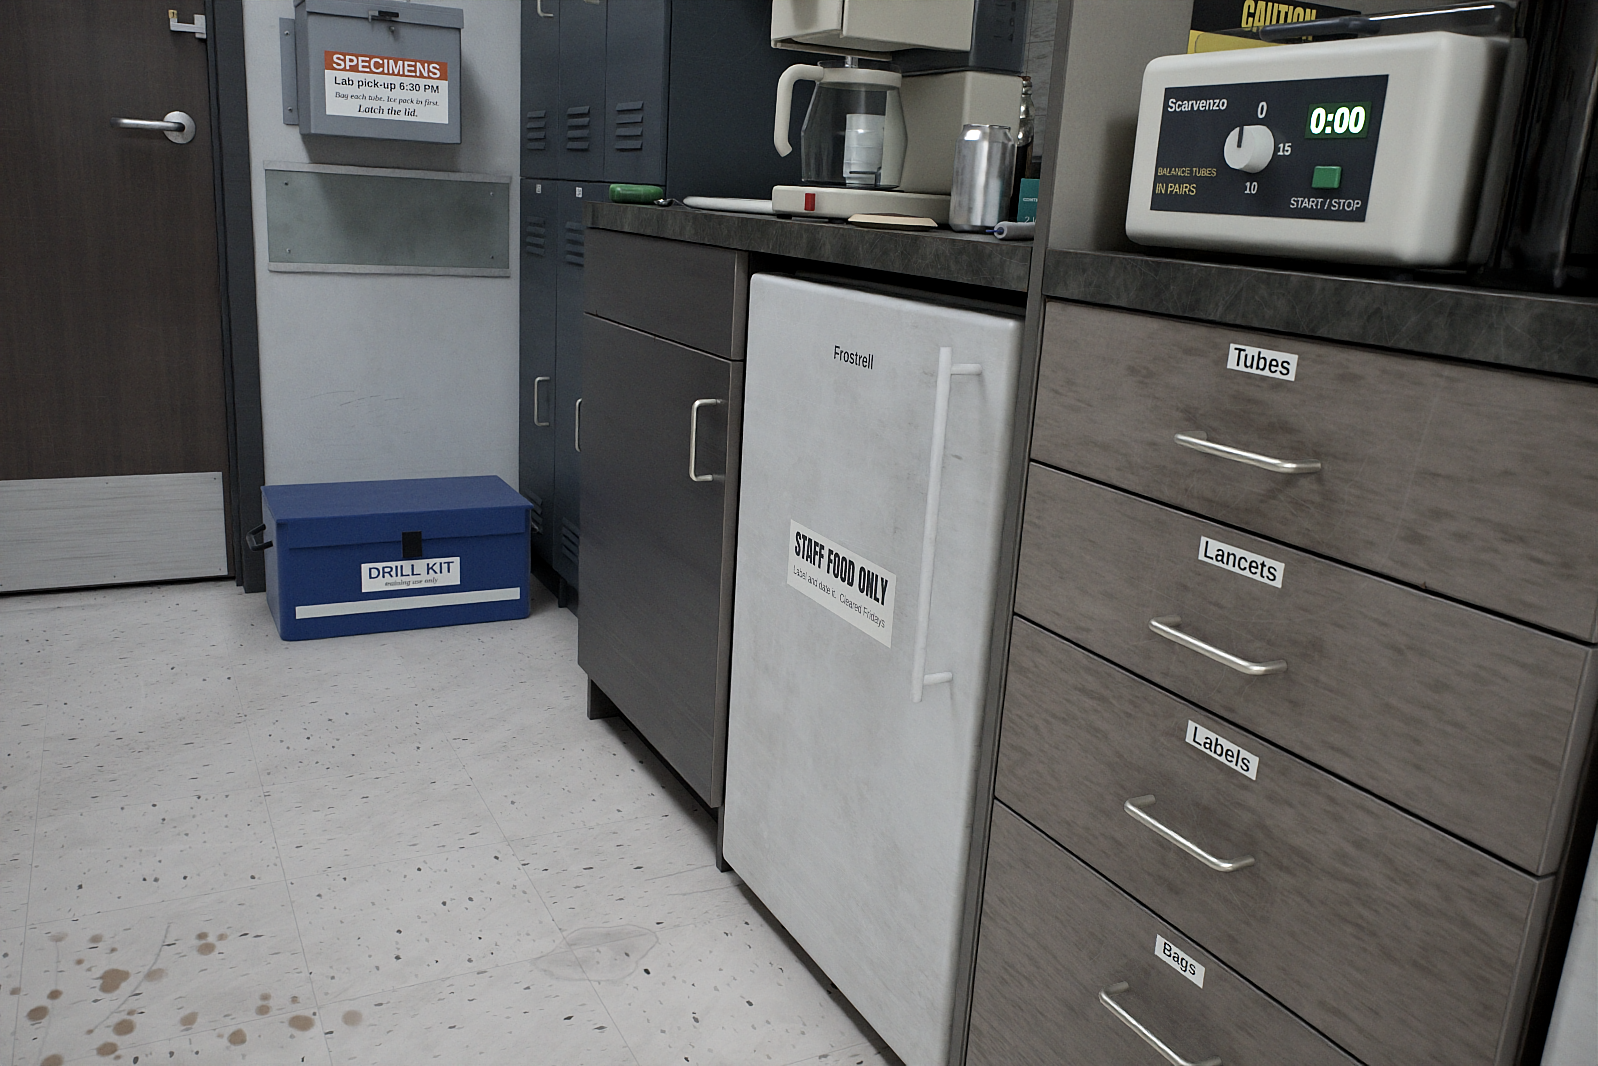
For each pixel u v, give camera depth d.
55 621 2.673
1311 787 0.872
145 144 2.694
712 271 1.685
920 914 1.341
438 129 2.686
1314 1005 0.883
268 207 2.746
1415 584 0.792
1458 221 0.820
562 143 2.661
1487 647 0.752
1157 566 0.989
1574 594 0.704
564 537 2.829
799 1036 1.499
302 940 1.626
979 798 1.216
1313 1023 0.884
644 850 1.897
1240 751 0.926
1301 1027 0.894
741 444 1.690
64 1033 1.429
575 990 1.559
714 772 1.801
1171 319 0.960
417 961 1.597
